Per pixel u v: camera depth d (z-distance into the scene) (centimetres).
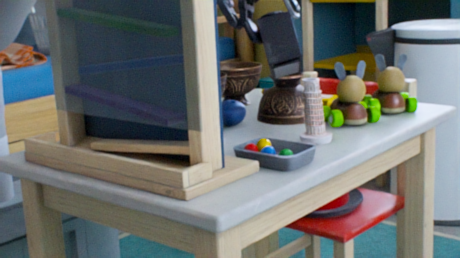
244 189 86.0
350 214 133.5
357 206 136.1
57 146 98.4
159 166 84.8
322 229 126.7
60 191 104.3
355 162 100.1
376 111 117.5
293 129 117.2
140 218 92.5
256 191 85.0
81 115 107.3
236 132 117.1
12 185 148.8
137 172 87.4
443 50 190.4
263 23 100.8
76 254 140.5
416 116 122.4
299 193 89.2
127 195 86.8
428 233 133.0
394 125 116.3
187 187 82.9
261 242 160.6
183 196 82.5
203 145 86.6
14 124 246.5
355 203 135.8
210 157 87.9
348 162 98.5
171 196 84.0
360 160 101.3
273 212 92.2
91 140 106.3
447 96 193.1
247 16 106.8
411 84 136.6
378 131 112.7
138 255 190.4
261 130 117.7
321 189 101.5
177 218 81.1
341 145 105.0
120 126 102.1
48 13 102.2
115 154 100.3
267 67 349.0
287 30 100.4
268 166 93.8
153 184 85.8
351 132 113.0
